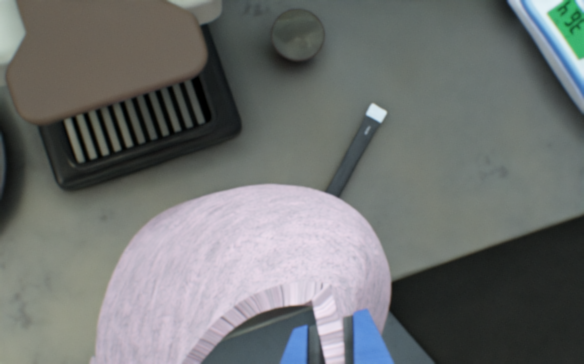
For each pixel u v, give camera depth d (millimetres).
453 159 667
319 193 357
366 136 658
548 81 678
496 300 1570
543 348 1567
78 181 619
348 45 670
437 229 662
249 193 365
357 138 657
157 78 422
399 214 661
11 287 636
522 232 666
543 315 1573
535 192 669
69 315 637
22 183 644
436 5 678
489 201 666
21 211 642
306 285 166
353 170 661
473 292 1568
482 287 1570
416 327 1555
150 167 651
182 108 605
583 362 1570
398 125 667
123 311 399
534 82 678
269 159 658
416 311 1558
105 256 643
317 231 234
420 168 665
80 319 637
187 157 654
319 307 160
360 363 148
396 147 665
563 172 672
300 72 666
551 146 674
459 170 667
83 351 635
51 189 645
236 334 645
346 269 194
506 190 668
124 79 421
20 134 647
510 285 1574
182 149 627
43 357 633
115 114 619
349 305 170
